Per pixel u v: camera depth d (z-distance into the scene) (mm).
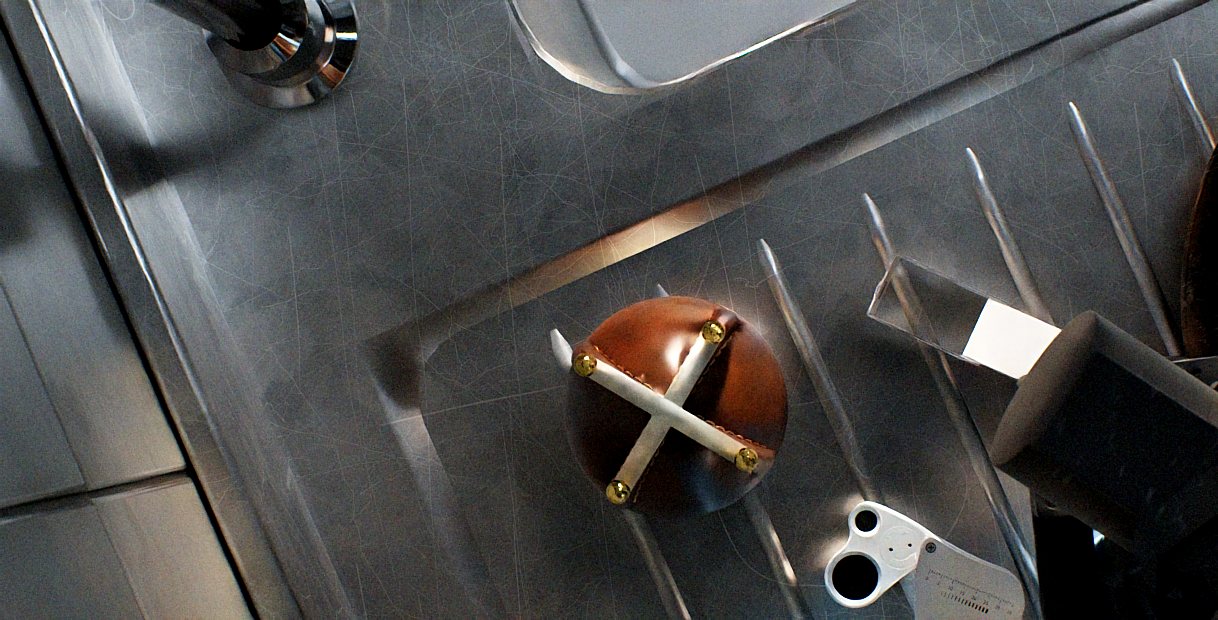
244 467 1132
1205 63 1197
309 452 1219
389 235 1216
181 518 1081
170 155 1224
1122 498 893
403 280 1216
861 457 1205
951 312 1205
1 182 1033
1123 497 893
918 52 1200
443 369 1221
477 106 1214
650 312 1147
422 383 1221
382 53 1217
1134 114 1199
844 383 1208
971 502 1204
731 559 1211
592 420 1136
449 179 1214
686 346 1128
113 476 1012
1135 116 1199
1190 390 918
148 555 1012
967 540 1204
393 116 1216
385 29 1217
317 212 1219
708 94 1206
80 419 1002
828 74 1202
